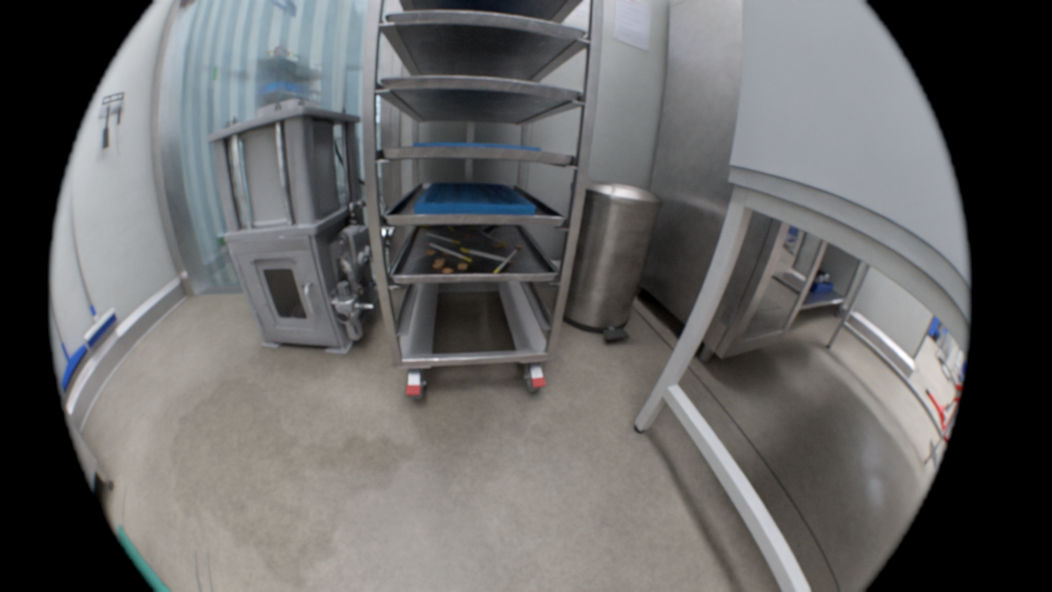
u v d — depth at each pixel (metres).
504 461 0.624
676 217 1.080
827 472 0.416
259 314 0.787
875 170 0.116
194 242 1.059
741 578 0.271
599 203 0.914
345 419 0.668
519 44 0.454
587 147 0.511
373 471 0.550
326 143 0.725
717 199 0.838
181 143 0.818
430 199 0.644
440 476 0.570
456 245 0.850
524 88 0.440
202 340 0.791
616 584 0.344
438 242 0.867
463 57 0.546
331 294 0.814
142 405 0.389
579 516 0.496
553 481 0.579
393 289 1.360
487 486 0.560
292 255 0.700
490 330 1.120
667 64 0.915
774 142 0.271
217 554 0.208
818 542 0.236
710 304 0.474
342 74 2.899
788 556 0.176
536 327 0.933
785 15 0.139
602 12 0.359
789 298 0.892
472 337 1.070
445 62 0.580
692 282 1.012
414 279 0.603
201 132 0.976
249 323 0.965
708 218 0.897
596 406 0.797
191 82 0.684
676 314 1.114
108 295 0.400
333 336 0.864
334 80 2.876
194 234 1.051
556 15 0.469
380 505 0.477
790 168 0.255
